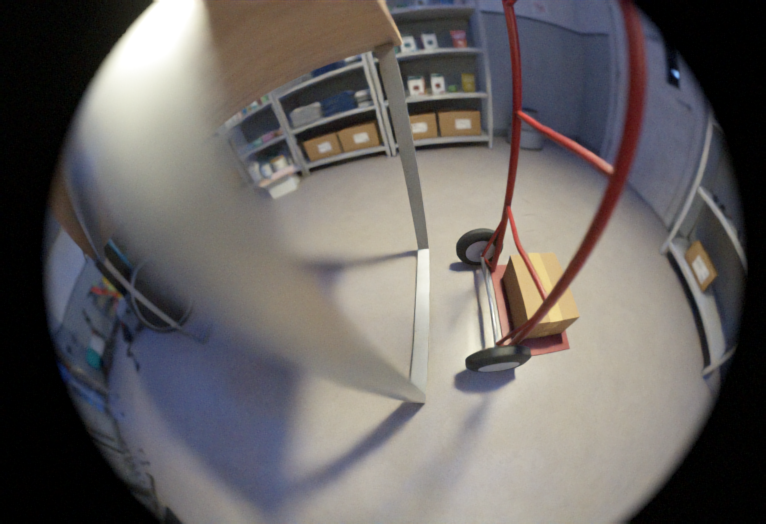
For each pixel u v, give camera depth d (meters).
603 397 0.350
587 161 0.170
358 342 0.116
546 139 1.786
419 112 1.761
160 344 0.886
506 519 0.190
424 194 1.314
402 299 0.831
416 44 1.196
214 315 0.055
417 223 0.838
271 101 1.425
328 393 0.619
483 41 0.913
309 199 1.658
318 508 0.301
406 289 0.859
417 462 0.417
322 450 0.471
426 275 0.850
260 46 0.132
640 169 0.788
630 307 0.495
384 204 1.326
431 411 0.527
